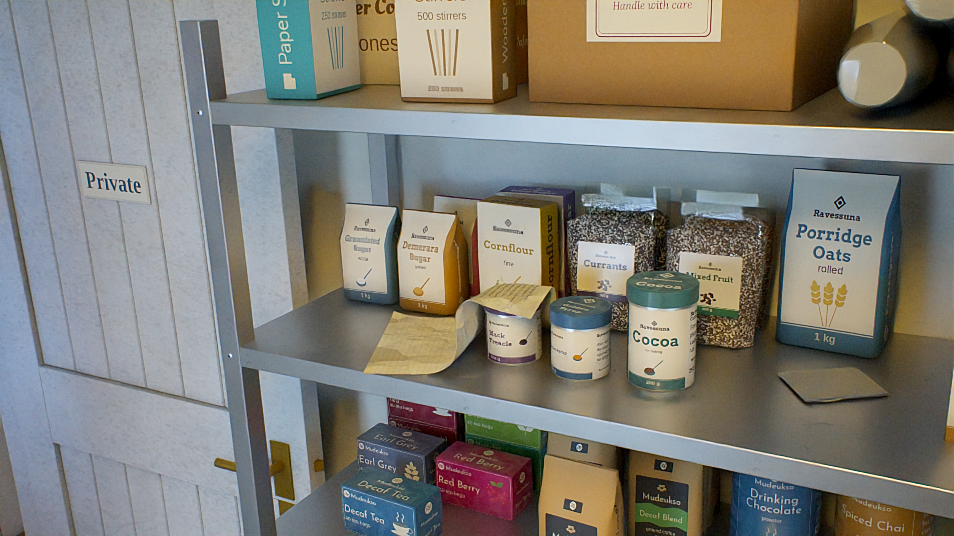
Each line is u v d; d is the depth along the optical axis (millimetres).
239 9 1491
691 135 926
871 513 1227
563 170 1471
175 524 1967
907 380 1141
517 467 1459
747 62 964
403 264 1418
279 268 1606
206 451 1835
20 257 1957
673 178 1389
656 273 1157
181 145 1653
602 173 1441
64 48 1726
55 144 1813
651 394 1127
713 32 972
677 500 1325
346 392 1828
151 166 1706
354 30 1267
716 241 1229
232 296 1298
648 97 1028
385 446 1542
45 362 2028
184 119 1632
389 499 1383
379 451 1552
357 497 1416
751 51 959
